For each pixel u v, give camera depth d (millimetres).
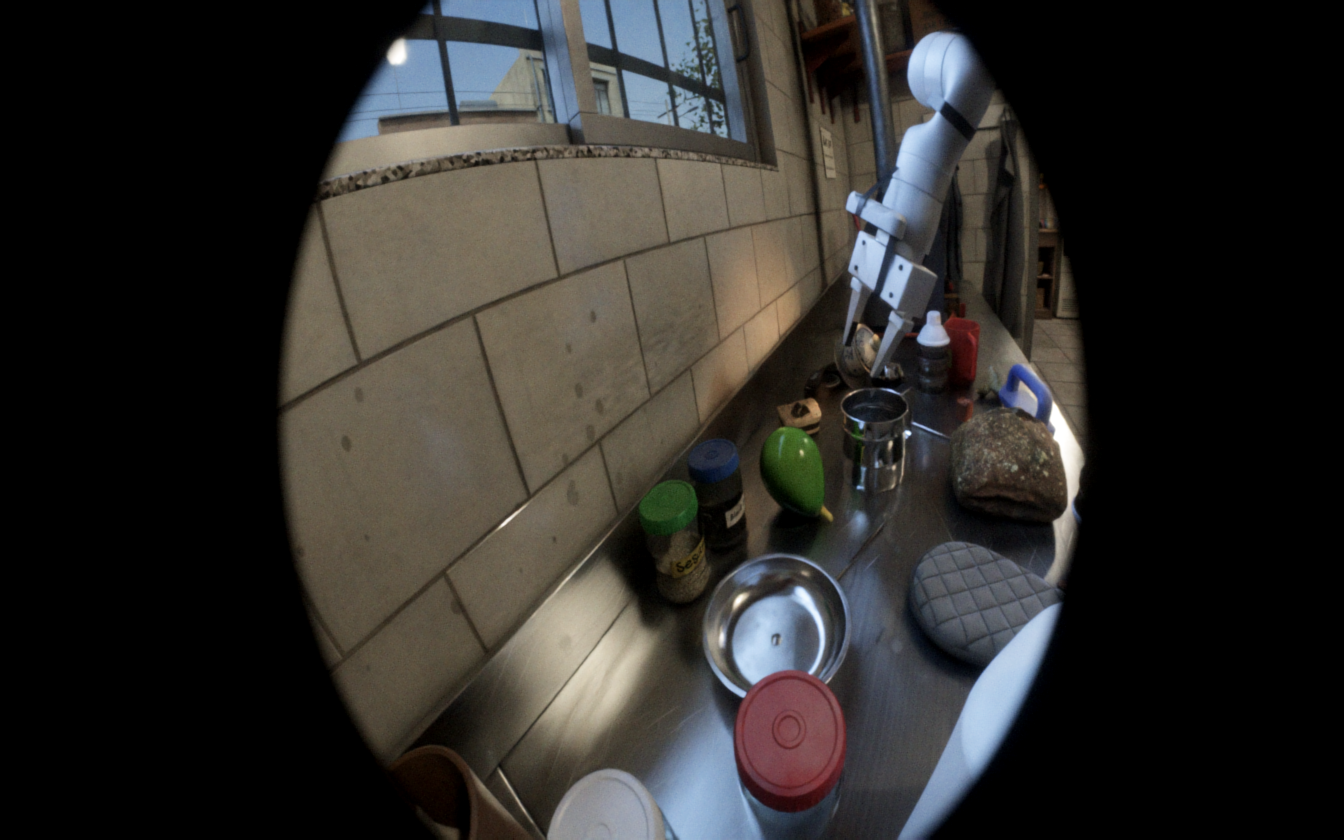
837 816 194
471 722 252
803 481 433
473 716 254
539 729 301
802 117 1013
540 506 333
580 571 360
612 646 375
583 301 364
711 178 562
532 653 309
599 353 387
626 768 262
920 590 298
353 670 184
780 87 841
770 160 828
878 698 254
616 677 341
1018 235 1256
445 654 249
